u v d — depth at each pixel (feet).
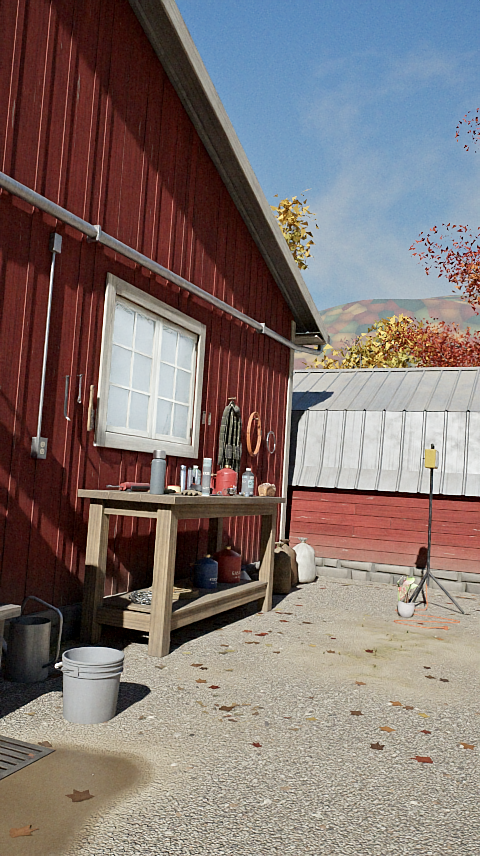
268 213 19.208
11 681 9.884
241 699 9.697
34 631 9.976
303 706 9.550
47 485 12.107
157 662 11.385
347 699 9.989
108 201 13.639
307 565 21.683
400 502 23.650
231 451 18.929
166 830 5.957
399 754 8.005
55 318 12.204
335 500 24.589
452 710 9.767
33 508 11.744
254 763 7.499
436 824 6.356
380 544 23.531
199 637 13.389
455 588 22.034
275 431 22.963
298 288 22.874
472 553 22.268
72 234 12.598
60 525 12.437
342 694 10.218
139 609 12.285
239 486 20.141
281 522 23.605
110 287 13.629
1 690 9.465
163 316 15.666
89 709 8.381
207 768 7.295
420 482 23.360
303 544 22.044
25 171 11.396
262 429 21.836
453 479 23.076
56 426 12.300
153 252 15.260
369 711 9.504
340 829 6.156
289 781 7.094
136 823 6.047
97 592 12.426
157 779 6.956
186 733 8.268
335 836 6.026
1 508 11.060
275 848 5.768
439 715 9.511
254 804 6.538
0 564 11.068
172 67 15.610
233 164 18.046
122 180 14.084
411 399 25.585
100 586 12.509
